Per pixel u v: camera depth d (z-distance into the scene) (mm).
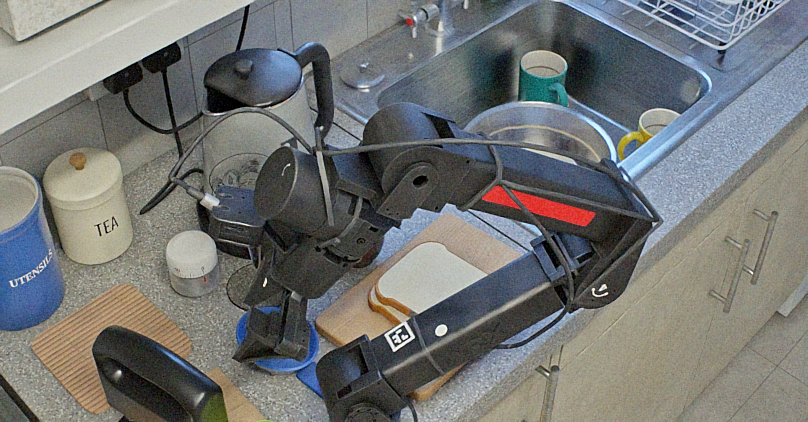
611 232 997
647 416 1915
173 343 1253
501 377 1220
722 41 1682
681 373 1940
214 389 1026
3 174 1252
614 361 1611
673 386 1944
